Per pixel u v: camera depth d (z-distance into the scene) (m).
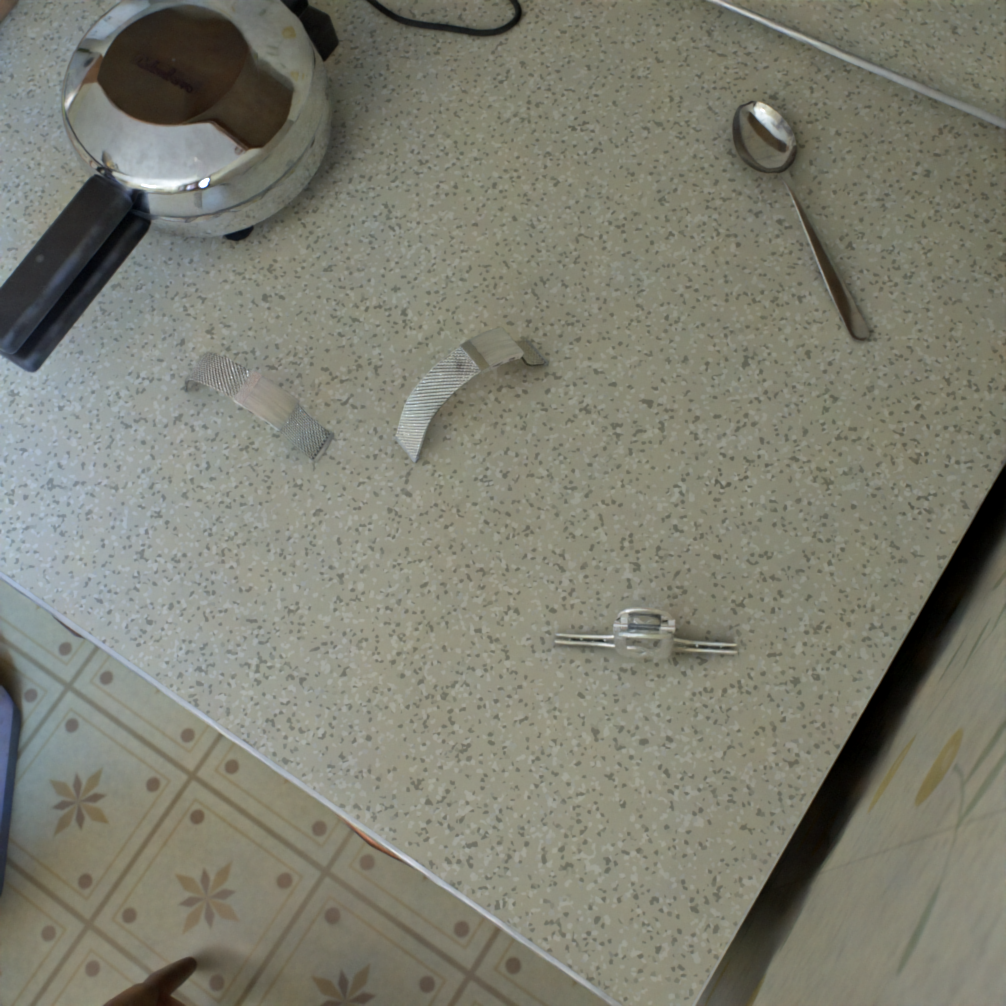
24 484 0.841
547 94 0.892
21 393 0.865
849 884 0.556
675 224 0.846
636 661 0.752
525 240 0.856
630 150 0.869
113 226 0.814
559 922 0.709
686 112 0.873
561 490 0.794
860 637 0.741
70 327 0.829
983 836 0.338
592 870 0.716
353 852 1.635
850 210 0.833
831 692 0.732
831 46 0.872
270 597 0.794
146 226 0.844
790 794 0.717
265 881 1.637
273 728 0.766
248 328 0.860
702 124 0.869
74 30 0.964
